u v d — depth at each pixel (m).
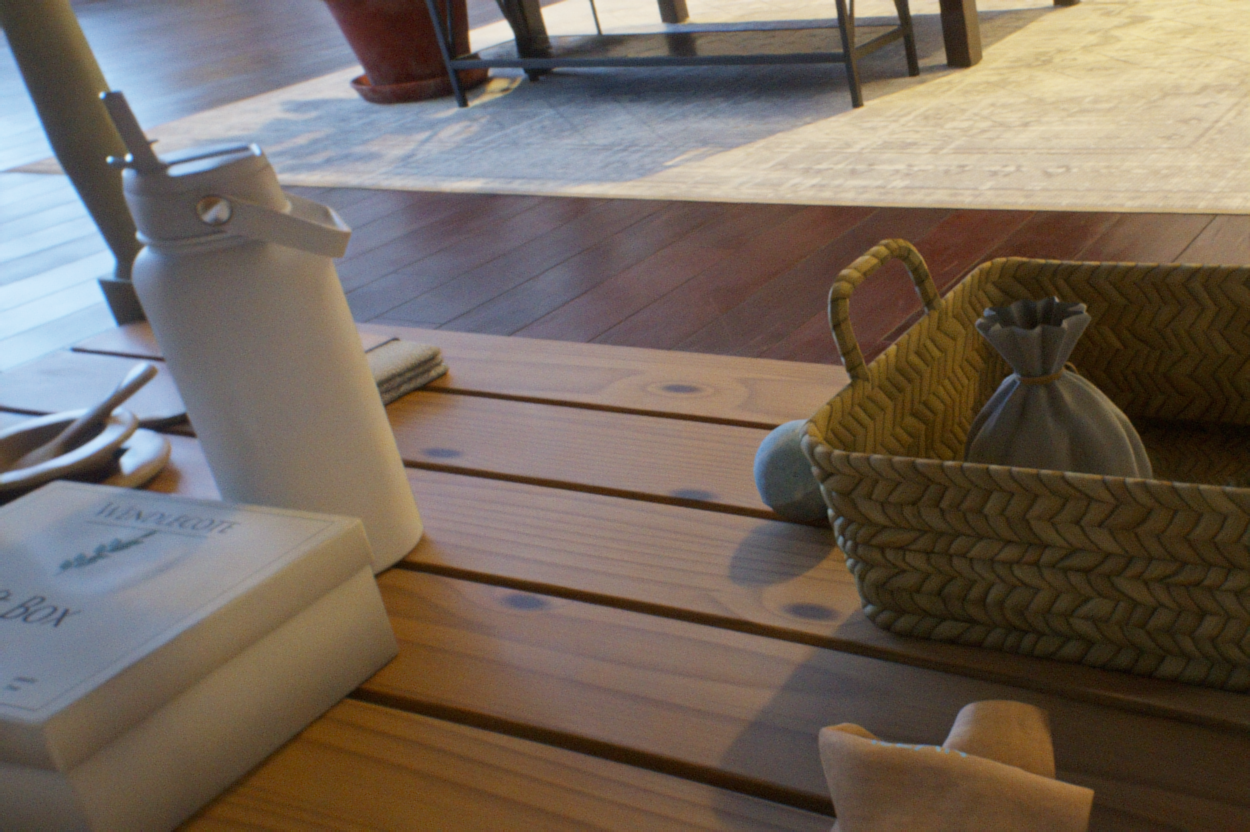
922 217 2.073
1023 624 0.675
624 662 0.734
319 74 3.815
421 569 0.865
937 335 0.807
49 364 1.280
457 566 0.851
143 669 0.651
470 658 0.760
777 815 0.614
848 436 0.725
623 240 2.175
